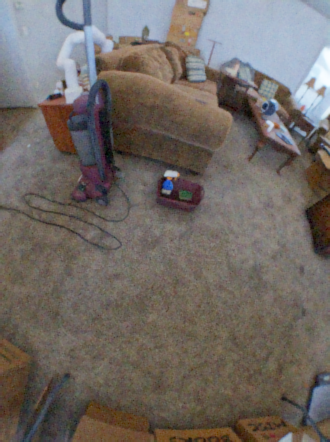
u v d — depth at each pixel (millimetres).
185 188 1196
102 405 510
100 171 808
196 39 1790
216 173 1416
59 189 1091
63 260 863
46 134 1401
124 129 1056
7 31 688
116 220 1047
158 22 1782
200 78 1581
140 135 1079
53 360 589
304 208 1450
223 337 782
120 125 1022
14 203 973
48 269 825
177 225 1100
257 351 746
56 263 847
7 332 583
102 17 1634
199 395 603
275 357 725
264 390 611
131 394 571
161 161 1384
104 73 689
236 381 648
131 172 1263
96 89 480
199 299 886
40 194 1049
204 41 1969
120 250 960
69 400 490
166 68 963
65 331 680
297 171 1813
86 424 323
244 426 440
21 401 392
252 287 954
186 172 1362
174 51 1197
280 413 505
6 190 1012
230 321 834
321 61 1390
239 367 694
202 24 1680
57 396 485
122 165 1287
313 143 2191
